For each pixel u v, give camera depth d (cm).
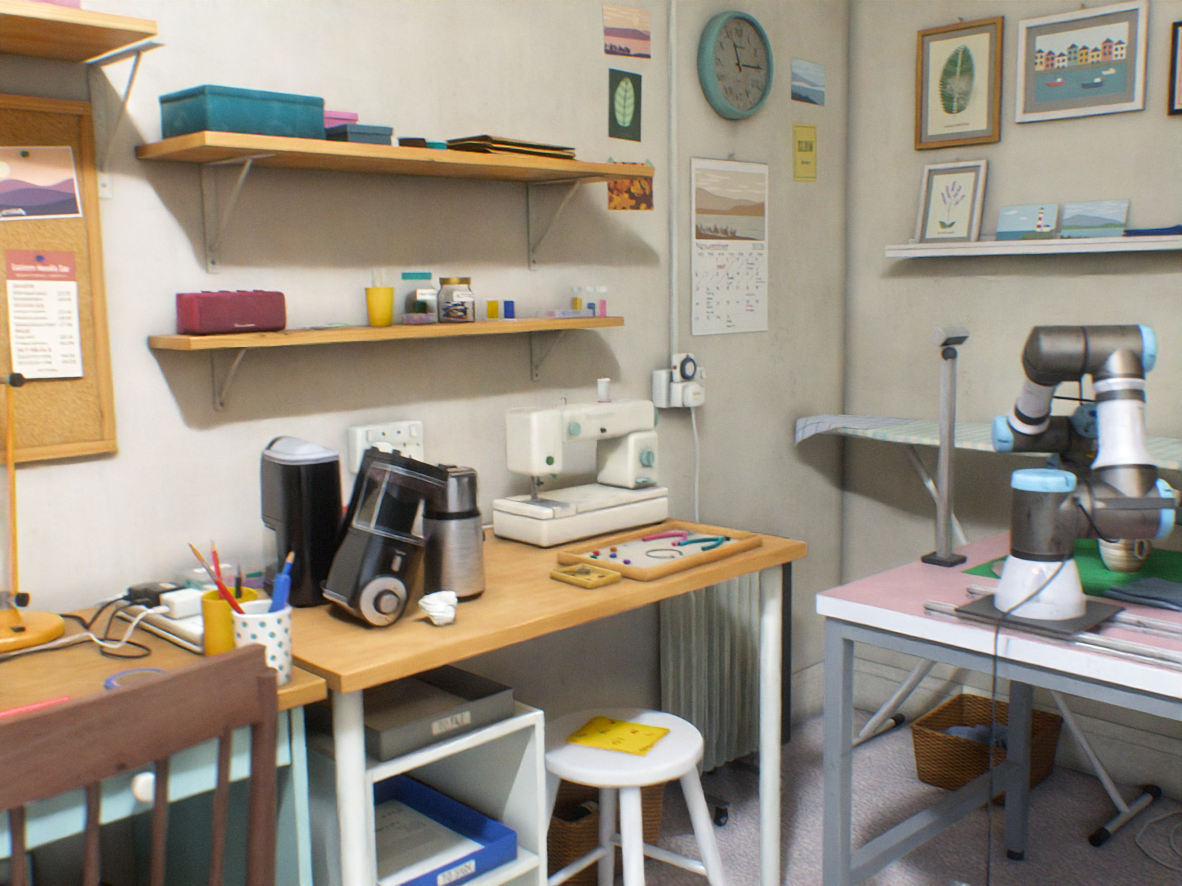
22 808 101.2
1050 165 284.1
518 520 223.4
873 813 272.5
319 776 172.3
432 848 191.2
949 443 212.4
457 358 235.5
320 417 214.7
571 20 248.8
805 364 318.7
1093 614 173.3
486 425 242.3
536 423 219.2
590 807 258.1
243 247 201.2
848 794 200.5
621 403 234.9
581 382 260.2
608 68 257.5
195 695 112.4
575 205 254.3
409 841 193.7
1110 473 172.1
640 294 271.0
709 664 267.3
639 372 273.1
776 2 296.2
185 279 194.5
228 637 152.5
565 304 254.8
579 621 181.0
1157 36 263.7
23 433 177.5
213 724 114.3
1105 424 175.1
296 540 180.6
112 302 186.4
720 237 288.3
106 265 185.2
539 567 205.9
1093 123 275.8
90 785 105.7
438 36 225.4
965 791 233.5
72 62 178.9
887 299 319.9
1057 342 175.8
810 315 318.3
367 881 161.7
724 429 296.8
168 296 192.7
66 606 185.6
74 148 179.0
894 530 326.2
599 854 222.9
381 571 170.6
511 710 184.6
